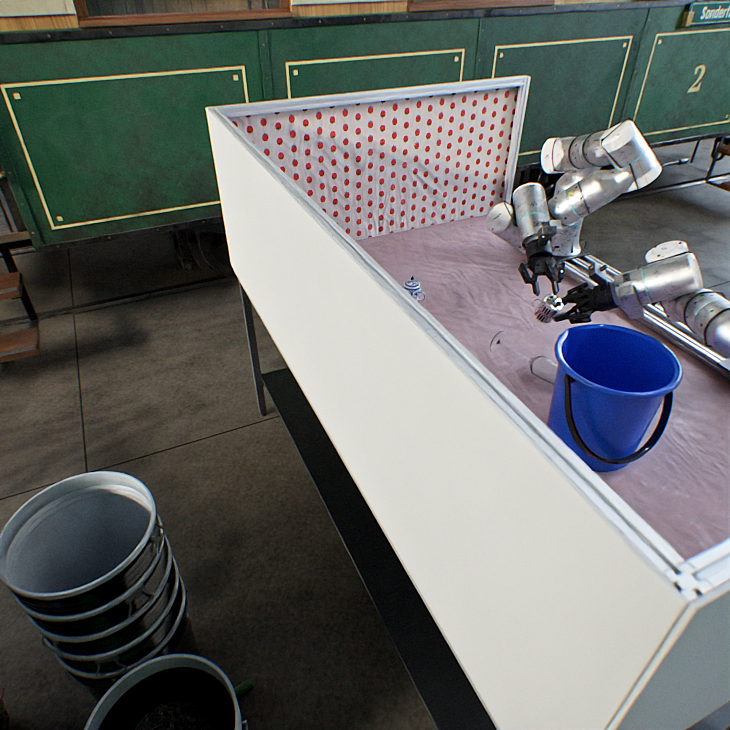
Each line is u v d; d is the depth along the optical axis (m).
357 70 2.801
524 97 2.304
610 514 0.542
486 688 0.911
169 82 2.483
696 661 0.602
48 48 2.239
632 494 1.286
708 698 0.810
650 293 1.431
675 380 1.197
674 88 3.751
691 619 0.480
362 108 2.066
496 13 2.934
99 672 1.334
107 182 2.600
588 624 0.603
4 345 2.719
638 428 1.251
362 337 1.024
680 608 0.474
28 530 1.326
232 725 1.455
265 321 1.841
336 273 1.065
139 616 1.294
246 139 1.552
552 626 0.672
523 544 0.685
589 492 0.563
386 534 1.224
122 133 2.515
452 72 3.020
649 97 3.702
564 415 1.307
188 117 2.593
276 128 1.974
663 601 0.490
